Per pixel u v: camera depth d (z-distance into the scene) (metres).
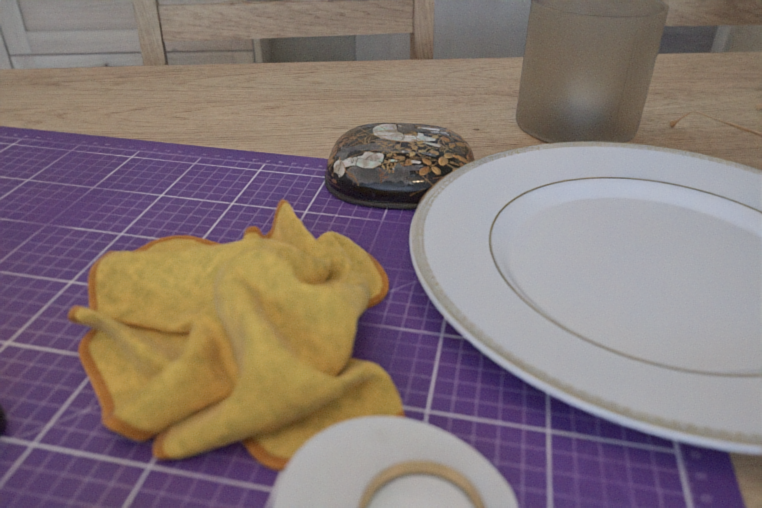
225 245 0.313
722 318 0.307
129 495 0.230
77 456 0.244
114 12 1.698
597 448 0.250
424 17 0.916
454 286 0.304
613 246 0.359
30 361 0.287
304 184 0.435
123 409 0.240
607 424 0.261
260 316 0.247
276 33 0.894
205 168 0.453
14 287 0.333
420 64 0.670
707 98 0.594
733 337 0.295
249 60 1.803
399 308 0.323
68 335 0.302
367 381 0.262
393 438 0.234
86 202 0.410
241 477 0.237
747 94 0.605
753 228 0.374
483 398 0.272
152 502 0.228
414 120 0.540
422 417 0.263
